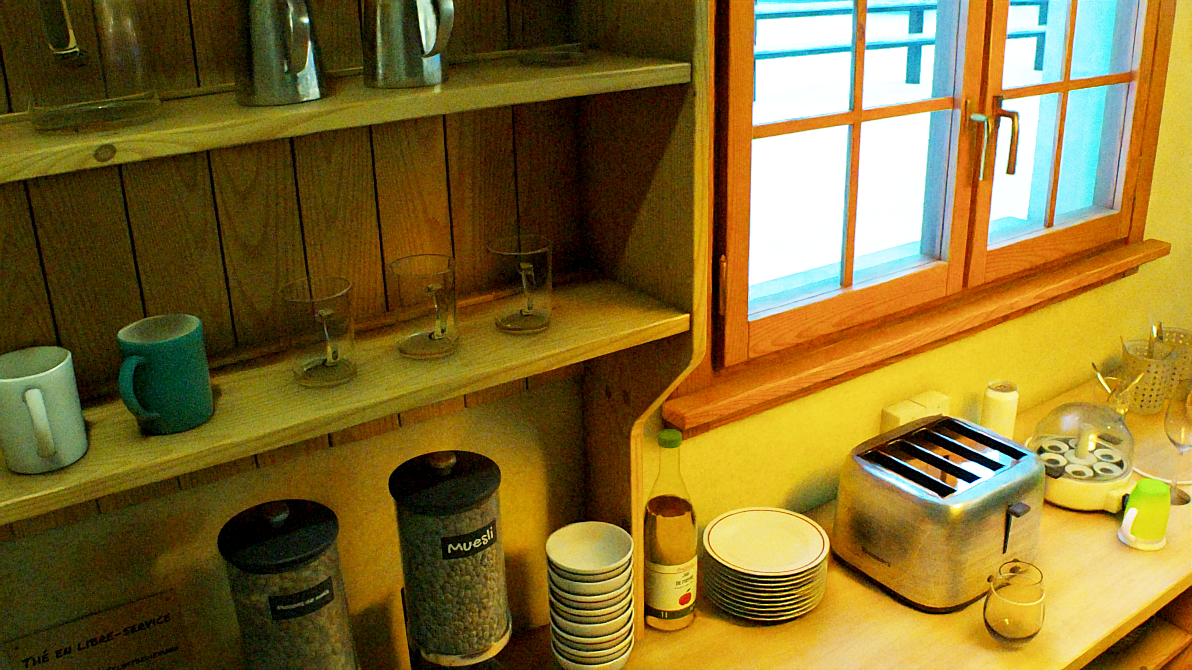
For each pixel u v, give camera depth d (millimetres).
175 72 1042
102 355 1084
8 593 1109
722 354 1584
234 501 1237
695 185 1169
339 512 1325
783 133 1541
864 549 1640
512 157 1299
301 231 1180
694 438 1648
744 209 1514
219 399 1036
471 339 1169
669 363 1289
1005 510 1554
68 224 1026
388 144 1201
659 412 1589
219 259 1128
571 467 1522
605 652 1407
